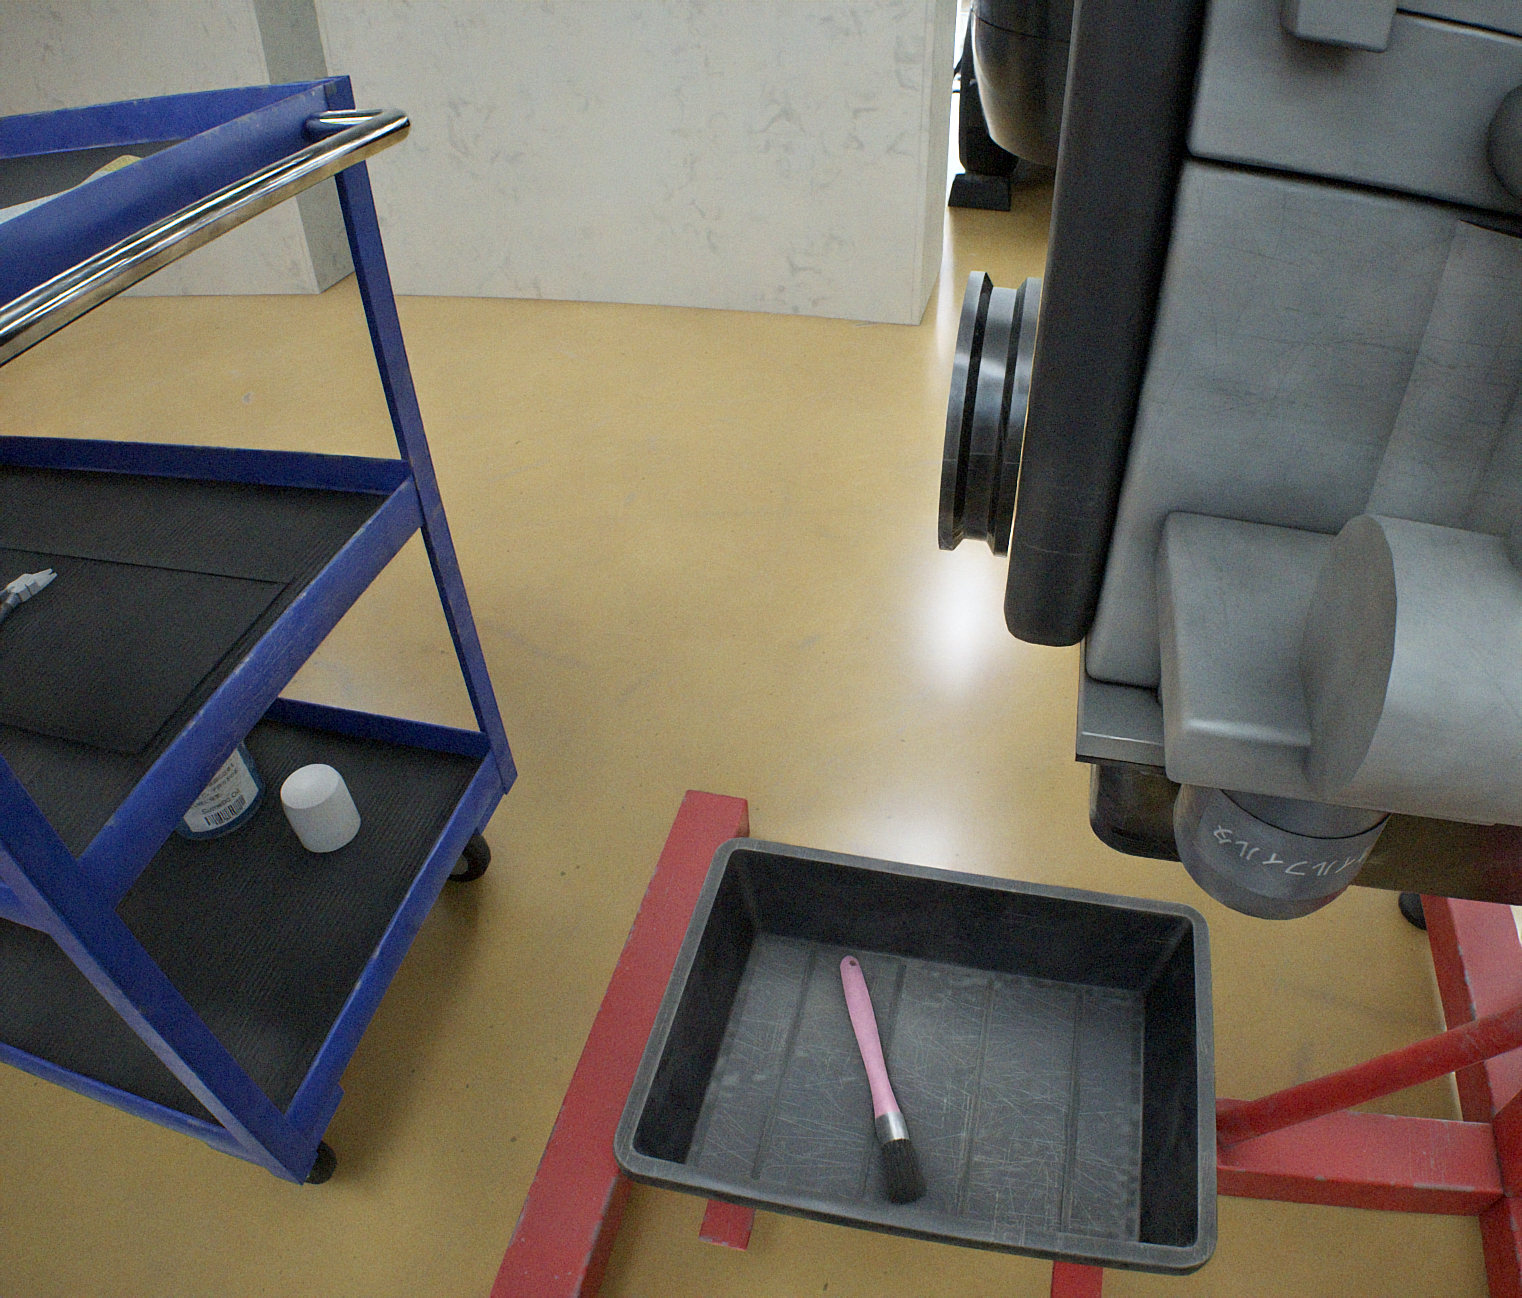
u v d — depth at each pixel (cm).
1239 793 29.8
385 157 228.2
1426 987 108.3
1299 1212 89.8
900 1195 78.5
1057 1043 89.7
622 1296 83.7
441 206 235.3
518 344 227.9
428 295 253.0
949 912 92.8
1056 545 36.4
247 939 89.7
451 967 108.3
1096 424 33.0
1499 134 23.1
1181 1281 85.4
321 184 246.8
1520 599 21.1
